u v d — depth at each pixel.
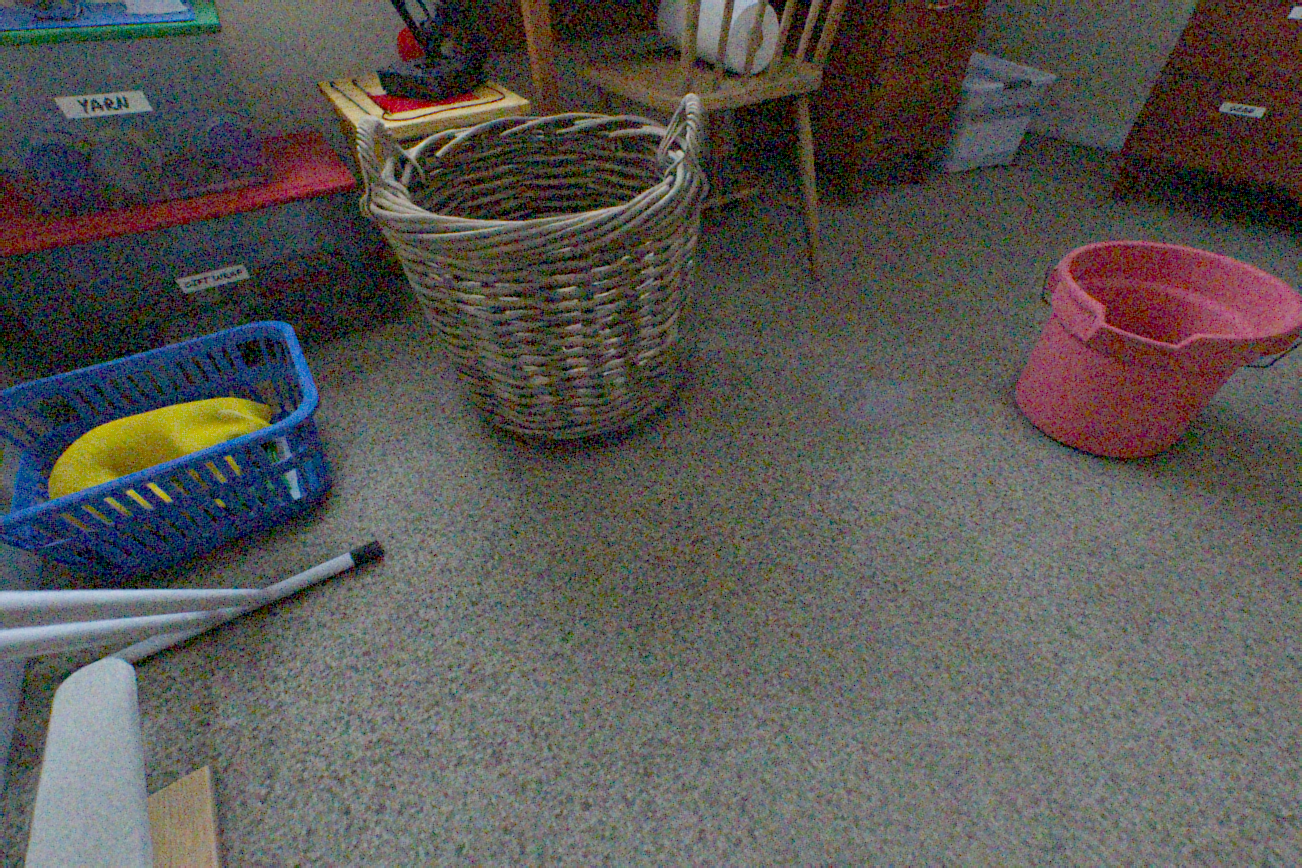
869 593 0.830
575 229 0.736
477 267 0.759
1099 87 2.019
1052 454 1.015
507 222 0.751
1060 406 1.000
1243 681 0.730
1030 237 1.608
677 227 0.832
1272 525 0.897
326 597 0.847
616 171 1.089
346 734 0.709
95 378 0.928
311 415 0.843
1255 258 1.481
